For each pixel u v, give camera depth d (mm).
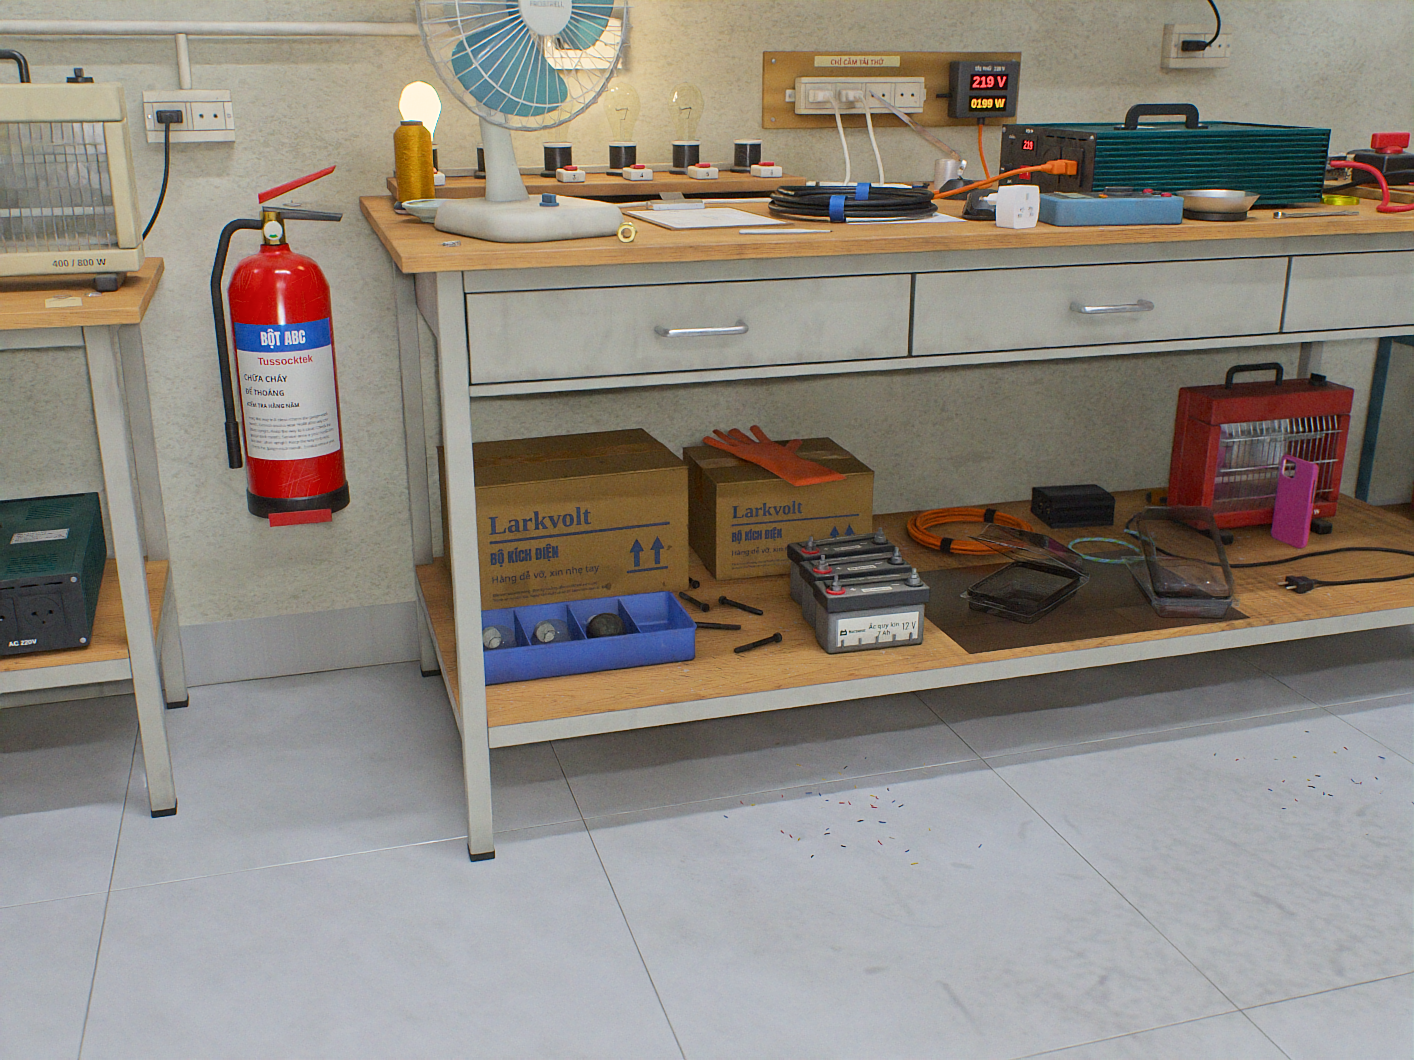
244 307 1999
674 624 2003
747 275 1666
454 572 1674
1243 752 2086
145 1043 1470
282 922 1675
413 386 2182
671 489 2105
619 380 1664
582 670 1867
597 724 1792
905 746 2104
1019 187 1717
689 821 1897
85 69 1984
